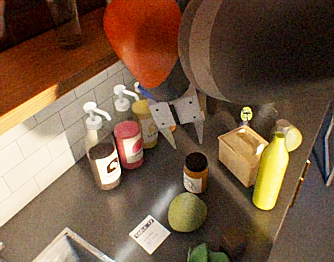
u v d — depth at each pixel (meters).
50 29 0.815
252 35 0.267
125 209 0.889
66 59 0.654
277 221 0.836
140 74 0.488
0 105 0.527
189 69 0.337
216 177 0.967
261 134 1.119
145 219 0.858
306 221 1.823
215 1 0.301
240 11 0.276
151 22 0.418
